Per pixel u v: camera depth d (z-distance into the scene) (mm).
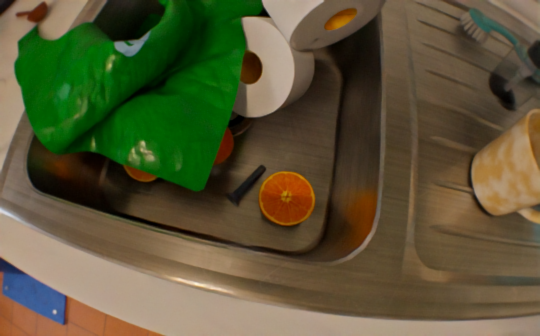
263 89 375
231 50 356
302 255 383
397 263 228
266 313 221
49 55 296
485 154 229
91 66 267
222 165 432
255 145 440
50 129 274
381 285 223
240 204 416
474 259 231
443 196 250
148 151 317
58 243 237
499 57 307
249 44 357
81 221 241
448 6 334
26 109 272
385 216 240
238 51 349
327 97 464
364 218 268
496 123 272
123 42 266
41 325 1006
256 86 379
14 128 276
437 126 272
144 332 1026
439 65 296
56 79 283
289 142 441
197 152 331
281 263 231
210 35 387
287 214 378
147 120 315
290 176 396
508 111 280
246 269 229
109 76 275
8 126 277
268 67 358
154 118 317
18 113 282
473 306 211
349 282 225
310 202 384
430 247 237
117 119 315
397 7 316
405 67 286
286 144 440
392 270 226
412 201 244
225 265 230
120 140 315
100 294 224
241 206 415
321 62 485
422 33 311
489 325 206
